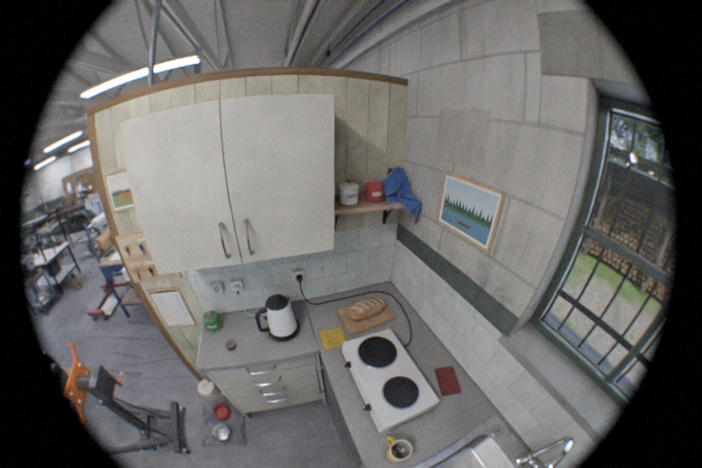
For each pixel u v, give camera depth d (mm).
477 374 792
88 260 2745
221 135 603
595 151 388
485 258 765
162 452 740
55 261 1791
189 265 724
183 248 691
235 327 1106
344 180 1133
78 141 3307
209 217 688
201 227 690
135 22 1427
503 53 485
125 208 749
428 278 1131
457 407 703
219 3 1849
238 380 1002
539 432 416
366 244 1348
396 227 1375
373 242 1361
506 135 589
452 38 653
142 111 631
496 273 716
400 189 1085
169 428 954
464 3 516
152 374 1345
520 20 365
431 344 1043
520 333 657
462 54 643
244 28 2765
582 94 302
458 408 698
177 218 642
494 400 674
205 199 659
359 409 741
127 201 748
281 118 644
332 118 699
